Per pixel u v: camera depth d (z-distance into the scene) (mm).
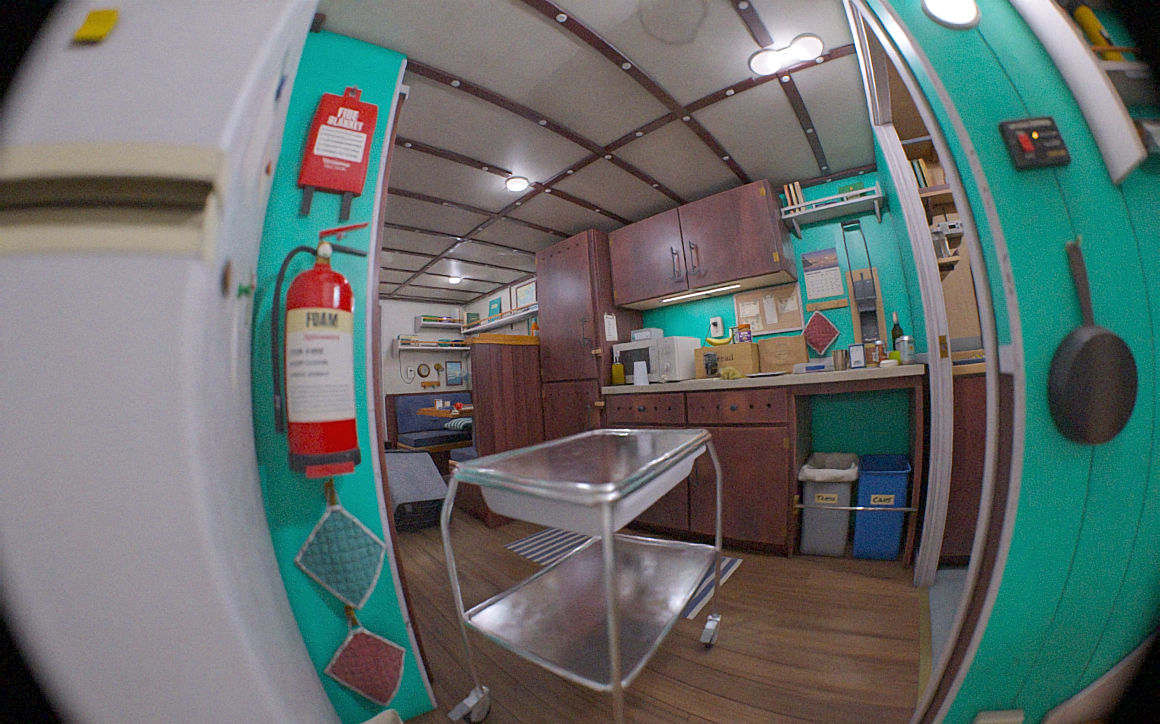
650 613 731
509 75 1008
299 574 566
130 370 118
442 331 4201
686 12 748
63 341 74
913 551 1115
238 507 264
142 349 126
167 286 140
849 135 1243
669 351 2023
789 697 639
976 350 1142
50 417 61
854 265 1617
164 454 132
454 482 746
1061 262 225
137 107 94
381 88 774
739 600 1204
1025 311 284
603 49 908
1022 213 268
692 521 1791
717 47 881
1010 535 273
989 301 378
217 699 102
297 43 282
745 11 702
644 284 2197
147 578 99
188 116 132
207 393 199
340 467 546
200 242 159
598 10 755
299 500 604
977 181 320
